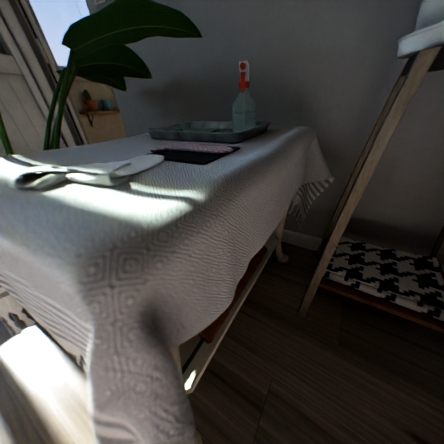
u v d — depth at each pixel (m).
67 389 0.621
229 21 0.823
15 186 0.307
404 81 0.425
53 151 0.558
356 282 0.673
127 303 0.162
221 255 0.278
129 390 0.175
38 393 0.622
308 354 0.651
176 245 0.198
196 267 0.233
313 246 1.056
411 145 0.713
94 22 0.593
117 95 1.316
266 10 0.752
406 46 0.447
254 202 0.345
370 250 0.765
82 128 2.100
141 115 1.287
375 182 0.807
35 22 1.726
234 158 0.428
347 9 0.657
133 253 0.170
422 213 0.782
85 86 2.347
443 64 0.397
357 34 0.666
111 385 0.172
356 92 0.721
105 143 0.667
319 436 0.511
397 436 0.513
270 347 0.672
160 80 1.102
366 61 0.680
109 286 0.157
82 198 0.280
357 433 0.515
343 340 0.683
